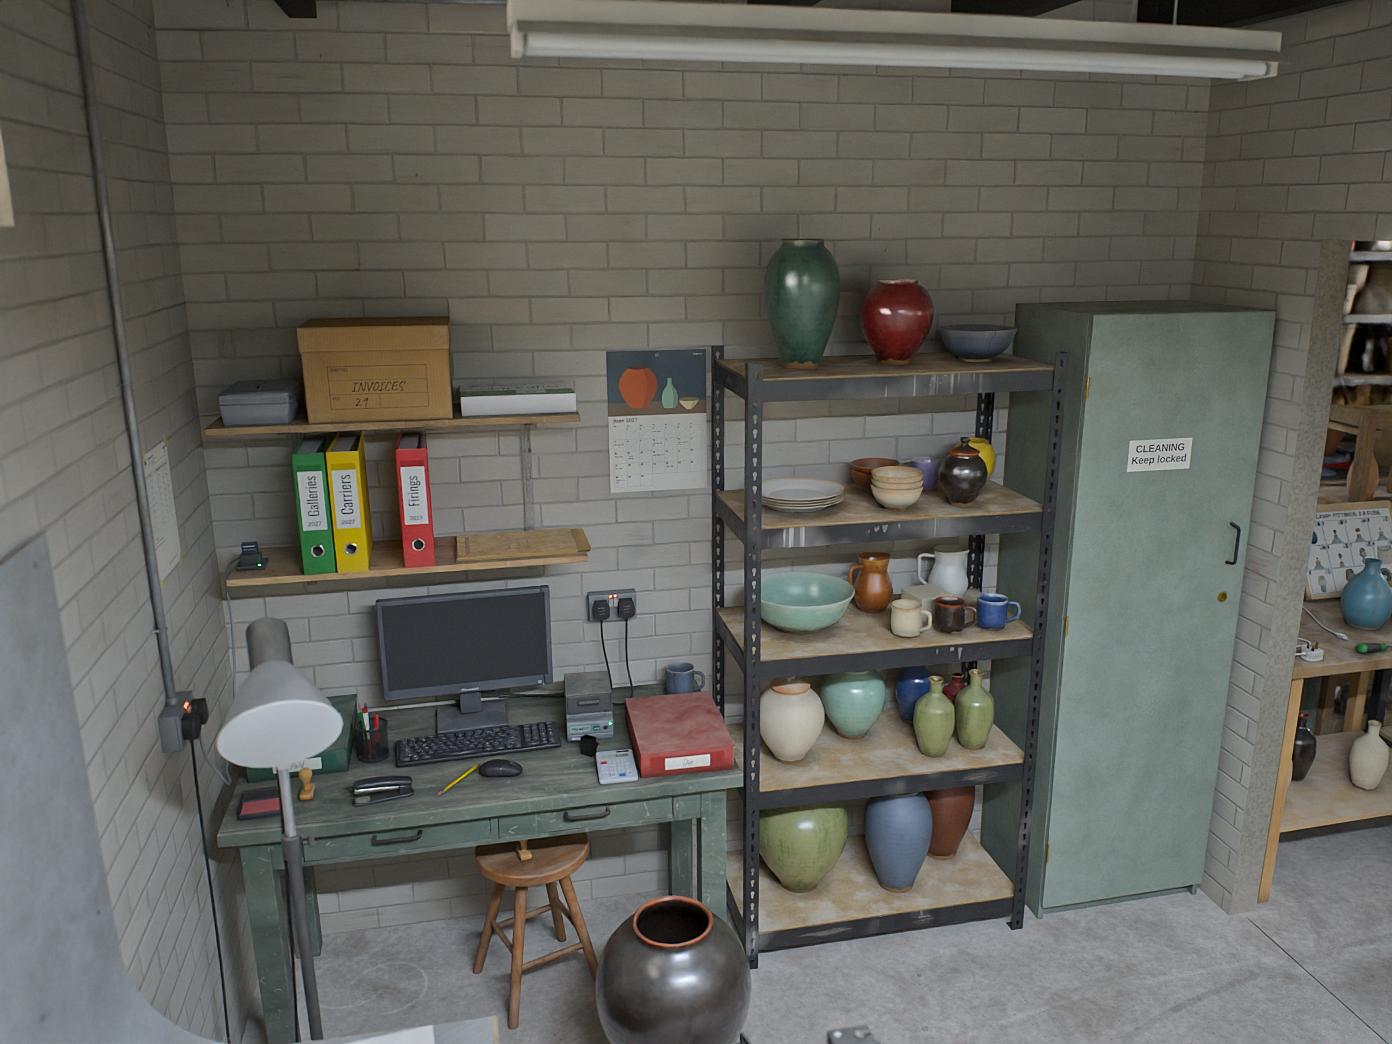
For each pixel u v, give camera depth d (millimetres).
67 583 1943
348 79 2829
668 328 3172
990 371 2944
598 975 2611
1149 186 3384
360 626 3202
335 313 2968
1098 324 2982
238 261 2883
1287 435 3122
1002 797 3680
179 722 2440
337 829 2675
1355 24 2773
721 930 2628
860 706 3329
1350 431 4296
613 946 2606
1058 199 3331
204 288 2882
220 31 2737
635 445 3233
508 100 2925
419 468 2822
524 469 3173
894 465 3304
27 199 1850
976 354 3089
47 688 1732
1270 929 3419
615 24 1907
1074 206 3348
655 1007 2476
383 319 2904
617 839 3564
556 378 3139
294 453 2788
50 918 1678
